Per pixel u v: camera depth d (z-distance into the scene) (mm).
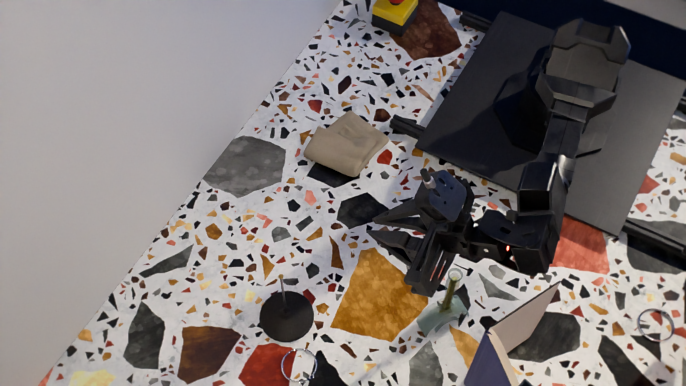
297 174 1413
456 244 918
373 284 1305
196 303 1284
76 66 956
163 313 1275
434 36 1584
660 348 1257
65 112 976
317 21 1565
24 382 1173
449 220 858
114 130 1089
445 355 1245
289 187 1399
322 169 1420
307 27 1533
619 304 1294
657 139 1430
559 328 1271
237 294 1293
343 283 1306
